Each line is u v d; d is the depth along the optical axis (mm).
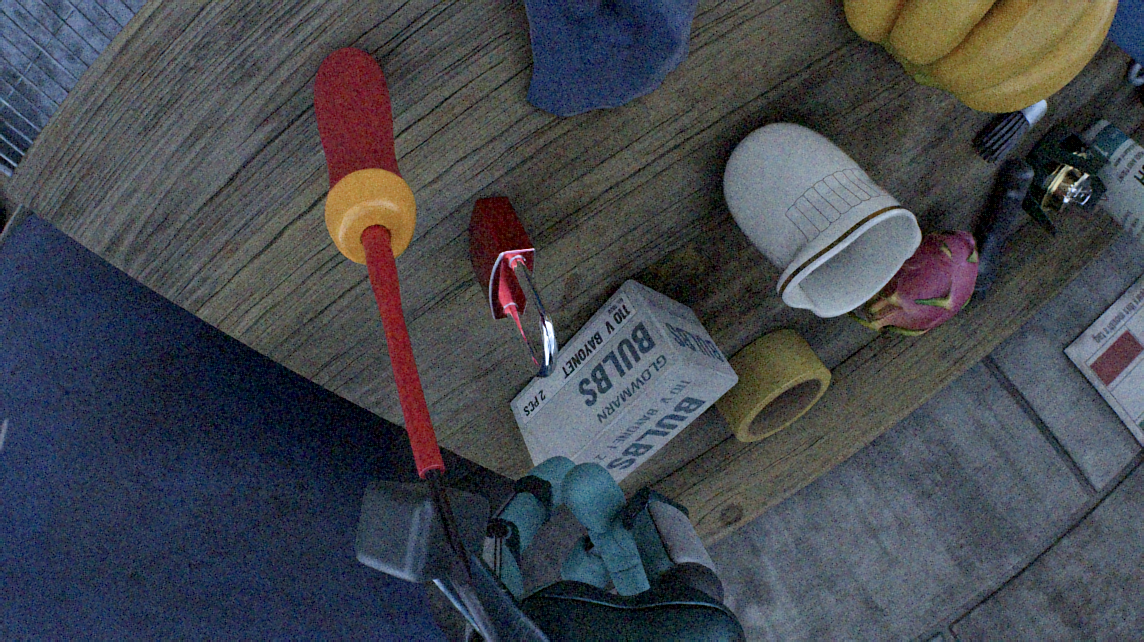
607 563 213
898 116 311
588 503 204
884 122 310
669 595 135
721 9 212
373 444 523
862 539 533
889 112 305
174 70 142
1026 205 484
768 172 243
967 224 473
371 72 151
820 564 539
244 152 175
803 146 239
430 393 323
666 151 261
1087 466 457
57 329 318
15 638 177
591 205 268
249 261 207
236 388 383
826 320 481
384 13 163
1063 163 398
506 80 201
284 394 422
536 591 135
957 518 500
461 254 256
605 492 206
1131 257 520
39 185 139
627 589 208
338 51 158
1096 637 378
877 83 282
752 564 568
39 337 308
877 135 317
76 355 311
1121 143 412
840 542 541
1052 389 510
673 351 285
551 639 122
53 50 605
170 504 287
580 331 333
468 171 225
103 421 292
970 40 200
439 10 170
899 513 529
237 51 149
